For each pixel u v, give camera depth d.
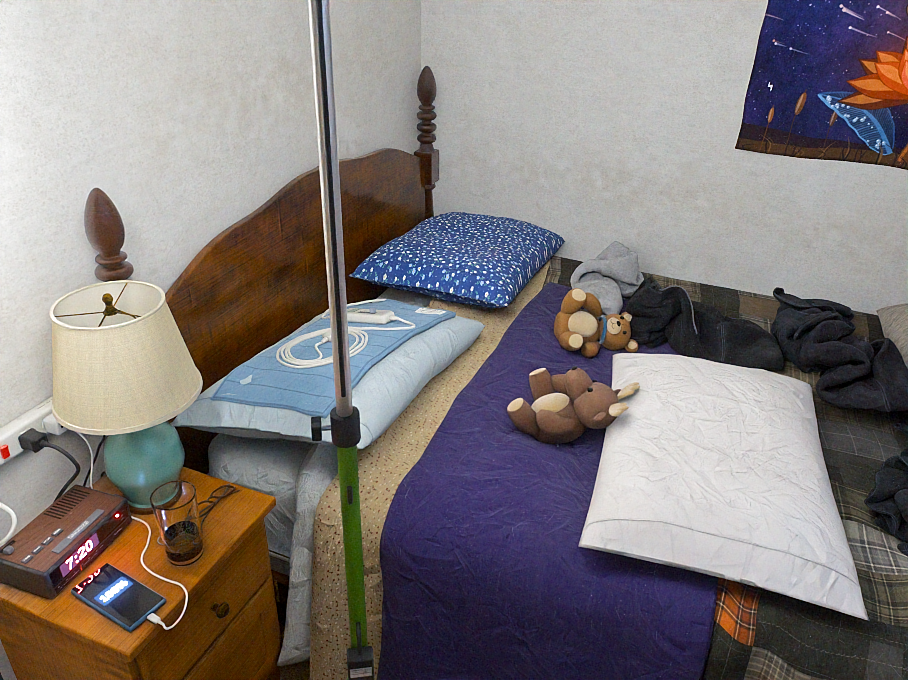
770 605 1.266
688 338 1.937
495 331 2.089
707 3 2.150
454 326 1.865
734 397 1.574
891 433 1.730
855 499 1.513
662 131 2.358
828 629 1.235
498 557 1.376
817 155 2.212
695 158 2.356
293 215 1.936
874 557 1.382
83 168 1.377
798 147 2.217
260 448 1.649
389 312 1.772
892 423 1.764
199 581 1.302
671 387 1.596
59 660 1.309
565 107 2.443
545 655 1.385
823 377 1.717
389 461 1.555
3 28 1.182
